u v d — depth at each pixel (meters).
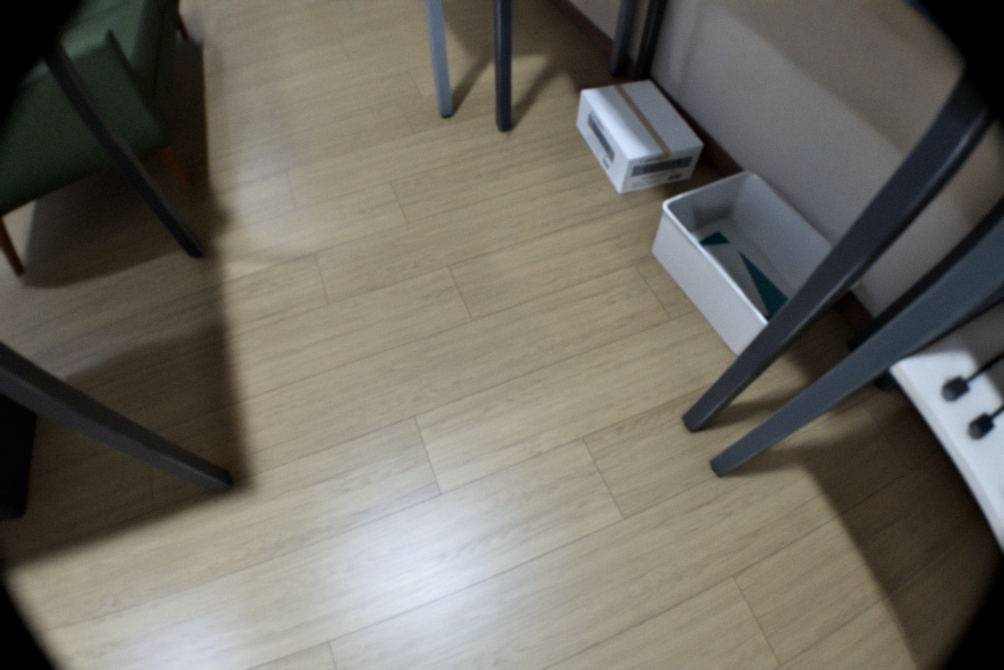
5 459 0.932
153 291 1.260
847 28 0.889
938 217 0.868
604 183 1.425
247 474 1.017
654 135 1.337
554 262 1.283
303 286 1.256
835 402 0.616
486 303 1.223
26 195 1.128
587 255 1.293
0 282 1.300
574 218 1.358
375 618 0.881
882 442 1.027
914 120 0.839
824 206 1.138
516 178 1.439
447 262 1.288
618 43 1.577
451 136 1.538
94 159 1.154
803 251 1.160
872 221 0.476
